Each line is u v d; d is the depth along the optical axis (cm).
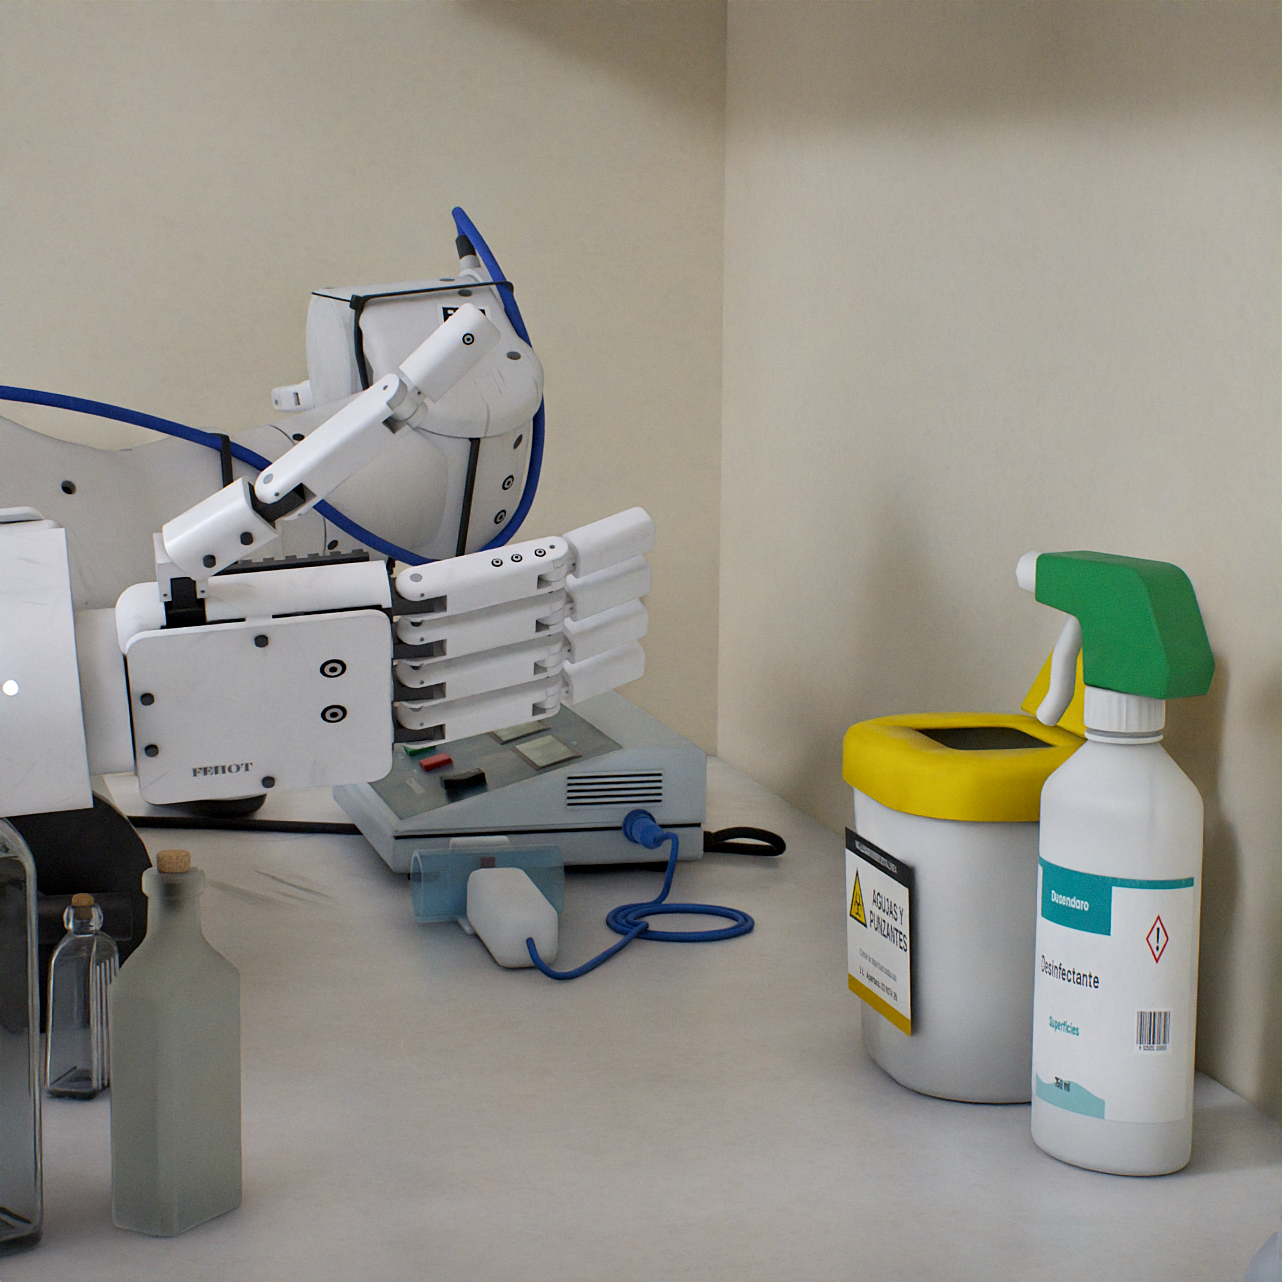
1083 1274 115.0
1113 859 124.6
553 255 211.1
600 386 213.1
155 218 204.2
